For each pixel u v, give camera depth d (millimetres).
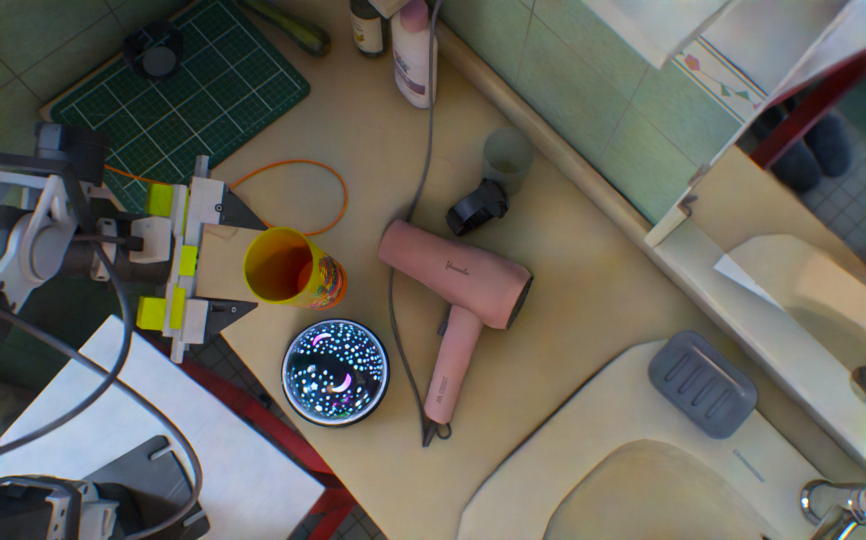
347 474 876
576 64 810
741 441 874
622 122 815
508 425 892
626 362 900
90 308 1538
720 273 631
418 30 866
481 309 864
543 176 984
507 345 920
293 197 975
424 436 881
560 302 935
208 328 723
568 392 903
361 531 1653
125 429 867
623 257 952
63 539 659
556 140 944
